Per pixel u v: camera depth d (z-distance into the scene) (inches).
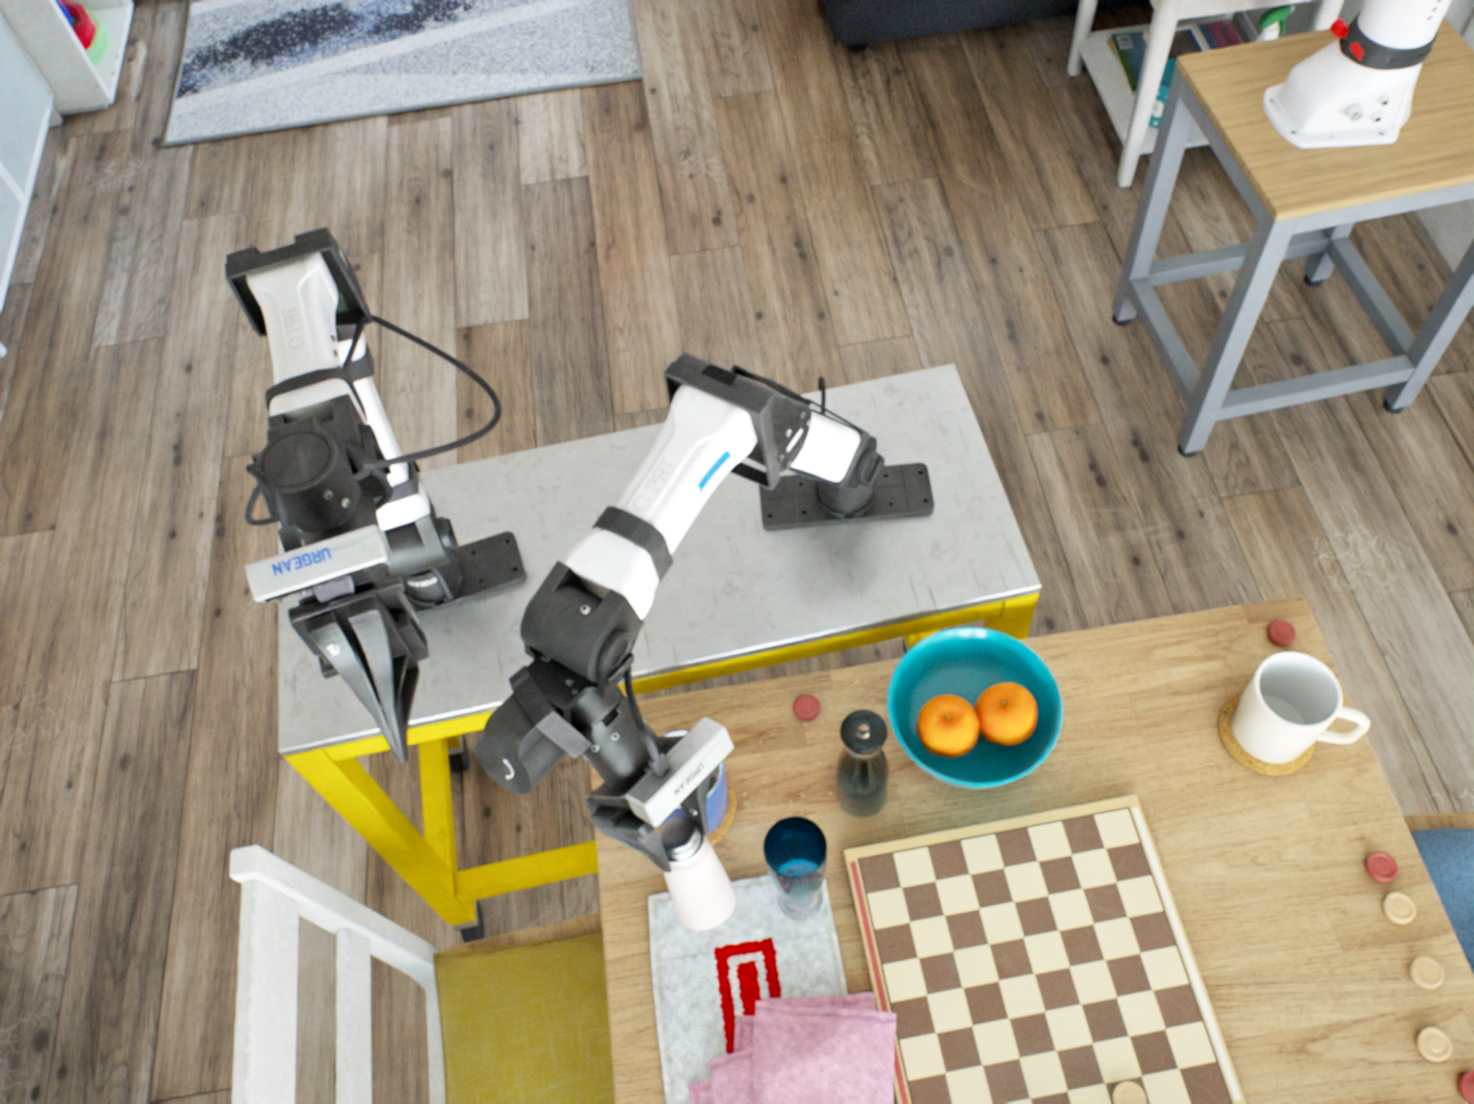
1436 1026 43.47
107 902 78.62
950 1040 43.65
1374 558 87.00
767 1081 42.24
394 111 118.46
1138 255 92.68
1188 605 85.79
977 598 52.75
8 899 79.08
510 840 79.36
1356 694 81.62
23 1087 72.93
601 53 121.18
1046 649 52.07
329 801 55.55
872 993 44.51
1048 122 113.06
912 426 57.82
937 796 48.89
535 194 111.59
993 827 47.66
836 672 52.02
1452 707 80.79
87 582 91.74
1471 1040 43.17
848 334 100.67
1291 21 106.26
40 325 106.18
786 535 54.97
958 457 56.74
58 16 112.48
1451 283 83.05
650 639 52.54
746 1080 42.73
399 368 101.32
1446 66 77.81
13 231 107.58
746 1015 44.72
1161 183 86.86
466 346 102.22
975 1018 44.00
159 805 81.95
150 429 99.29
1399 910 45.35
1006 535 54.36
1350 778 48.40
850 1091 42.15
